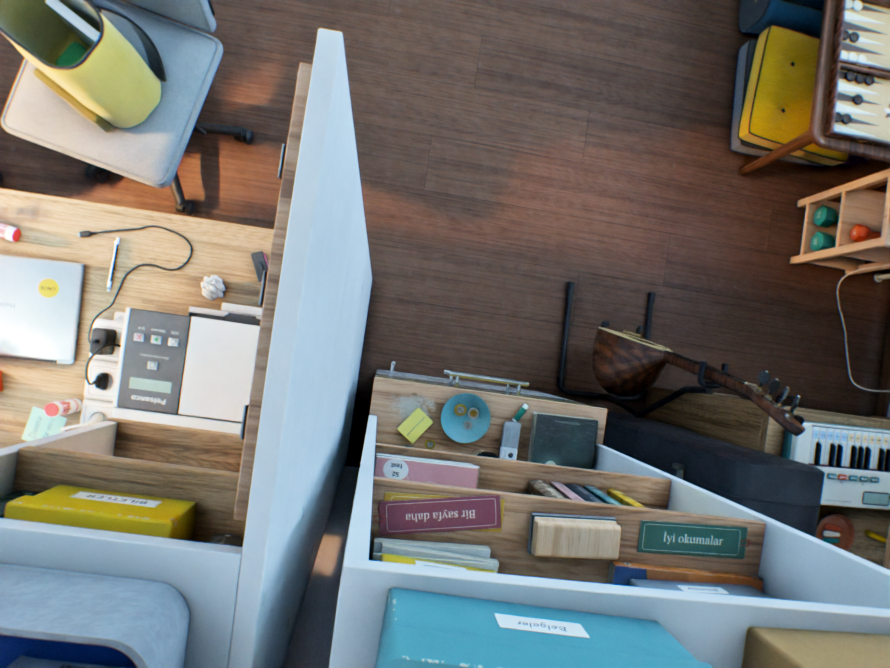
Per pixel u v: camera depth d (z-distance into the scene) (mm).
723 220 2371
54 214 1399
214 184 2158
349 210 801
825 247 2279
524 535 817
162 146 1696
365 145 2215
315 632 897
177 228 1431
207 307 1441
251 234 1450
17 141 2081
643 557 836
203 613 472
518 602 459
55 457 703
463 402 1517
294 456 578
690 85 2349
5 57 2072
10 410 1394
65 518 611
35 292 1376
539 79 2282
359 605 446
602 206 2316
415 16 2228
